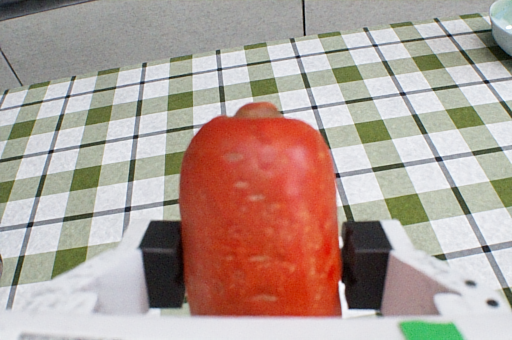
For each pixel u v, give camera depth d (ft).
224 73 1.743
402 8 2.229
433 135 1.388
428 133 1.396
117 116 1.638
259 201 0.283
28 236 1.296
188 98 1.660
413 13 2.259
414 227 1.168
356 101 1.539
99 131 1.591
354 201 1.249
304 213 0.290
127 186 1.389
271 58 1.777
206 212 0.294
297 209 0.287
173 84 1.733
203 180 0.296
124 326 0.204
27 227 1.321
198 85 1.708
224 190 0.288
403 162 1.326
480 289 0.263
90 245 1.249
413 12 2.254
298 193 0.287
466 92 1.510
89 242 1.256
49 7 2.002
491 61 1.616
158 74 1.794
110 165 1.463
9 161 1.541
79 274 0.283
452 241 1.125
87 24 2.094
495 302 0.247
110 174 1.434
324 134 1.445
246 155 0.287
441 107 1.472
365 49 1.749
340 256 0.335
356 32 1.842
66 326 0.202
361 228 0.346
